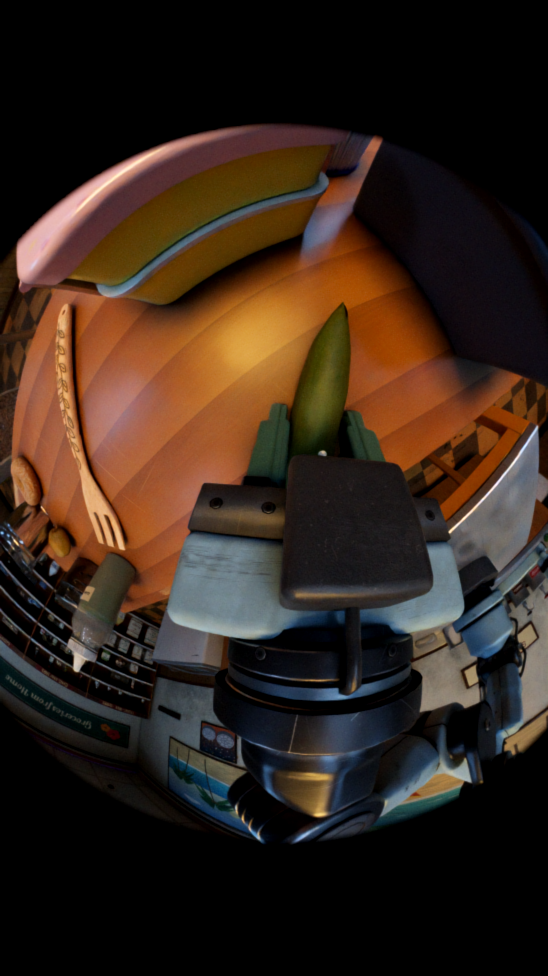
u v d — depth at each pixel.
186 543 0.057
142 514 0.200
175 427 0.153
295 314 0.113
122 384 0.128
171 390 0.137
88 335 0.096
